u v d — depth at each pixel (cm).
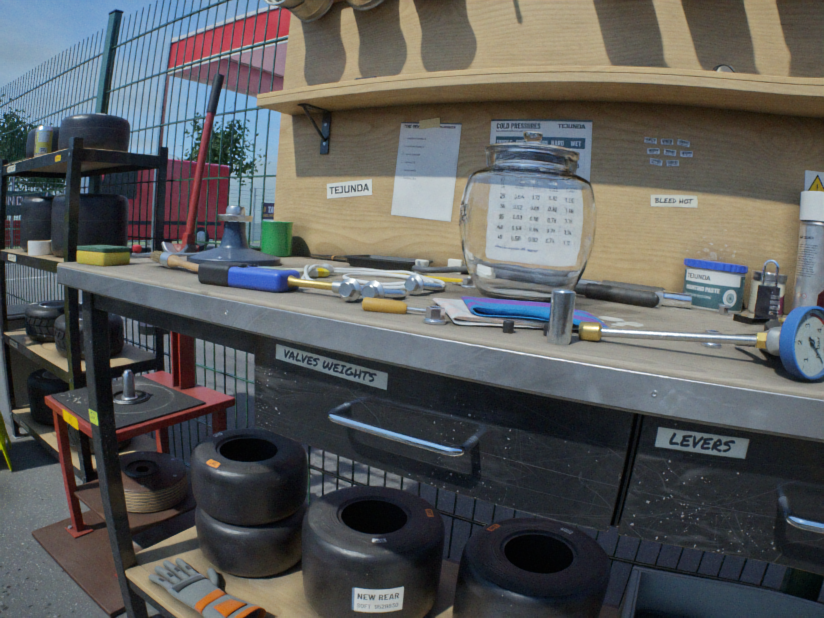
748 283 80.6
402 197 114.5
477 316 49.0
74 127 139.9
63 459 123.1
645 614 78.1
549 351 41.0
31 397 170.3
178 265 80.3
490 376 43.5
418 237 113.6
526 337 45.4
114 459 91.6
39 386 168.7
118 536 92.4
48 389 169.2
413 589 85.3
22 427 173.4
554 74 82.7
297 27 125.4
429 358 46.3
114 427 91.4
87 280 76.9
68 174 129.8
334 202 124.0
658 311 69.3
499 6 98.5
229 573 99.9
